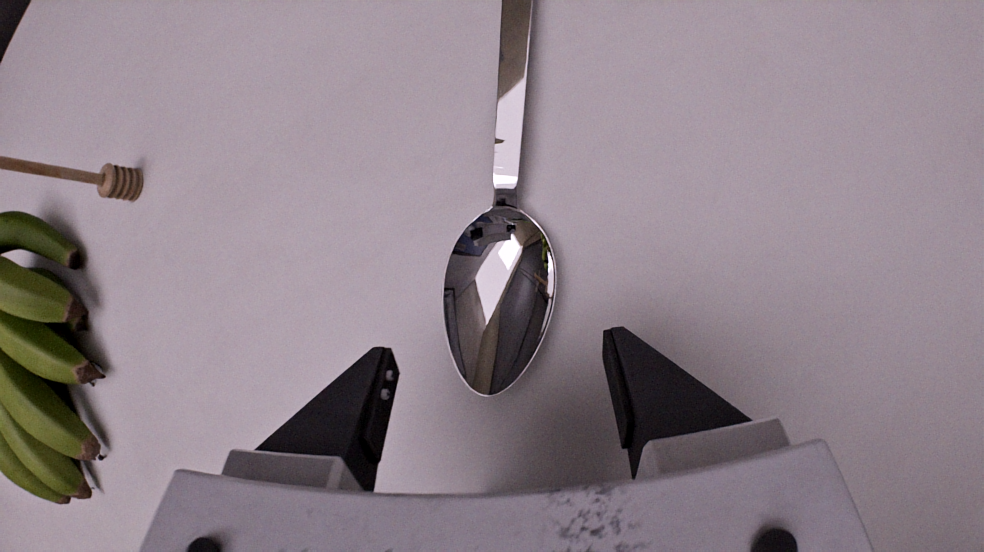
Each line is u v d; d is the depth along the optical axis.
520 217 0.155
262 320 0.183
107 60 0.215
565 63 0.157
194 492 0.056
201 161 0.190
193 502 0.054
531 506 0.052
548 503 0.052
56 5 0.248
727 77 0.145
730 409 0.080
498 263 0.162
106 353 0.212
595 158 0.156
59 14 0.244
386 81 0.170
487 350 0.153
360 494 0.057
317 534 0.051
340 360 0.176
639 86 0.152
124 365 0.207
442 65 0.166
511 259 0.161
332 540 0.050
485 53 0.163
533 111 0.160
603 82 0.154
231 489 0.057
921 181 0.126
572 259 0.158
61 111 0.230
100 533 0.231
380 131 0.171
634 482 0.053
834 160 0.137
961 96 0.117
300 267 0.179
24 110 0.253
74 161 0.221
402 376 0.171
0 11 0.266
